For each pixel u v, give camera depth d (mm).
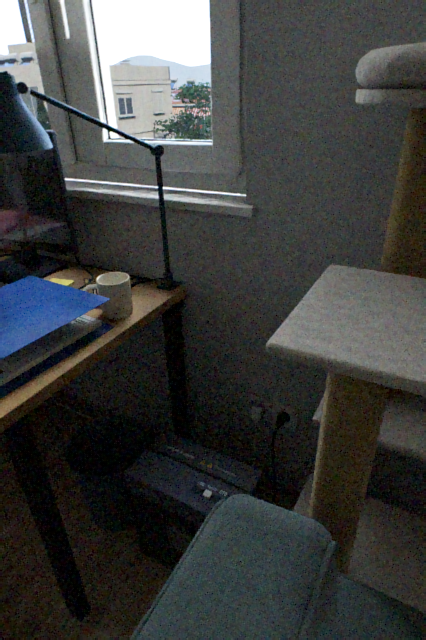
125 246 1294
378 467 1190
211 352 1314
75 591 1051
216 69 981
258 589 338
